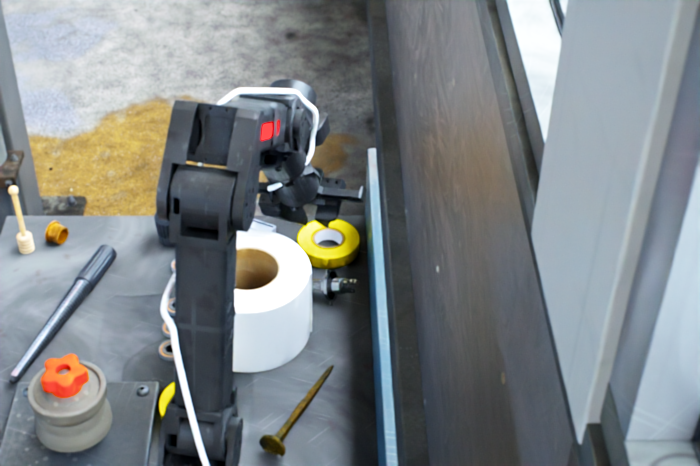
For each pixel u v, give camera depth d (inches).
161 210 42.48
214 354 44.62
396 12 125.52
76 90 139.14
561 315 39.29
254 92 49.80
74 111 135.63
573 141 37.39
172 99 137.94
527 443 47.65
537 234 43.55
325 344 57.28
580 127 36.39
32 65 143.38
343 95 139.20
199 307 43.92
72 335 57.50
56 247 62.69
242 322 53.46
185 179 42.17
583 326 36.04
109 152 129.39
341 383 55.27
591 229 34.96
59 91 138.91
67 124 133.53
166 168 42.35
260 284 57.97
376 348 53.04
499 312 54.91
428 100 89.68
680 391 31.77
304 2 156.99
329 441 52.50
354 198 56.94
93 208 121.57
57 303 59.27
